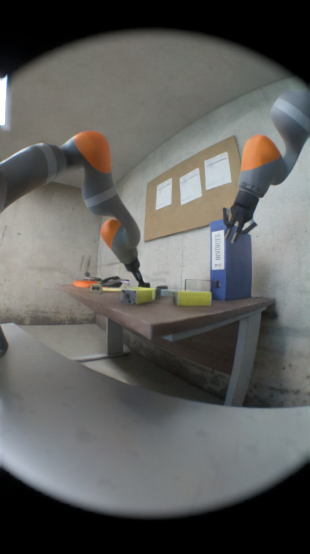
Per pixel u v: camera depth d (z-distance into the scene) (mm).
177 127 1365
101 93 908
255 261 875
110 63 598
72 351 1588
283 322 711
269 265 805
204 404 205
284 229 732
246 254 732
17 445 79
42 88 679
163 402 215
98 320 2734
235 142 910
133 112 1177
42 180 375
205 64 576
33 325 2197
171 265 1442
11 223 1993
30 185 356
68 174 2218
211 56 486
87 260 2809
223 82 716
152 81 809
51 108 952
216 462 94
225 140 974
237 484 59
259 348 798
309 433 84
